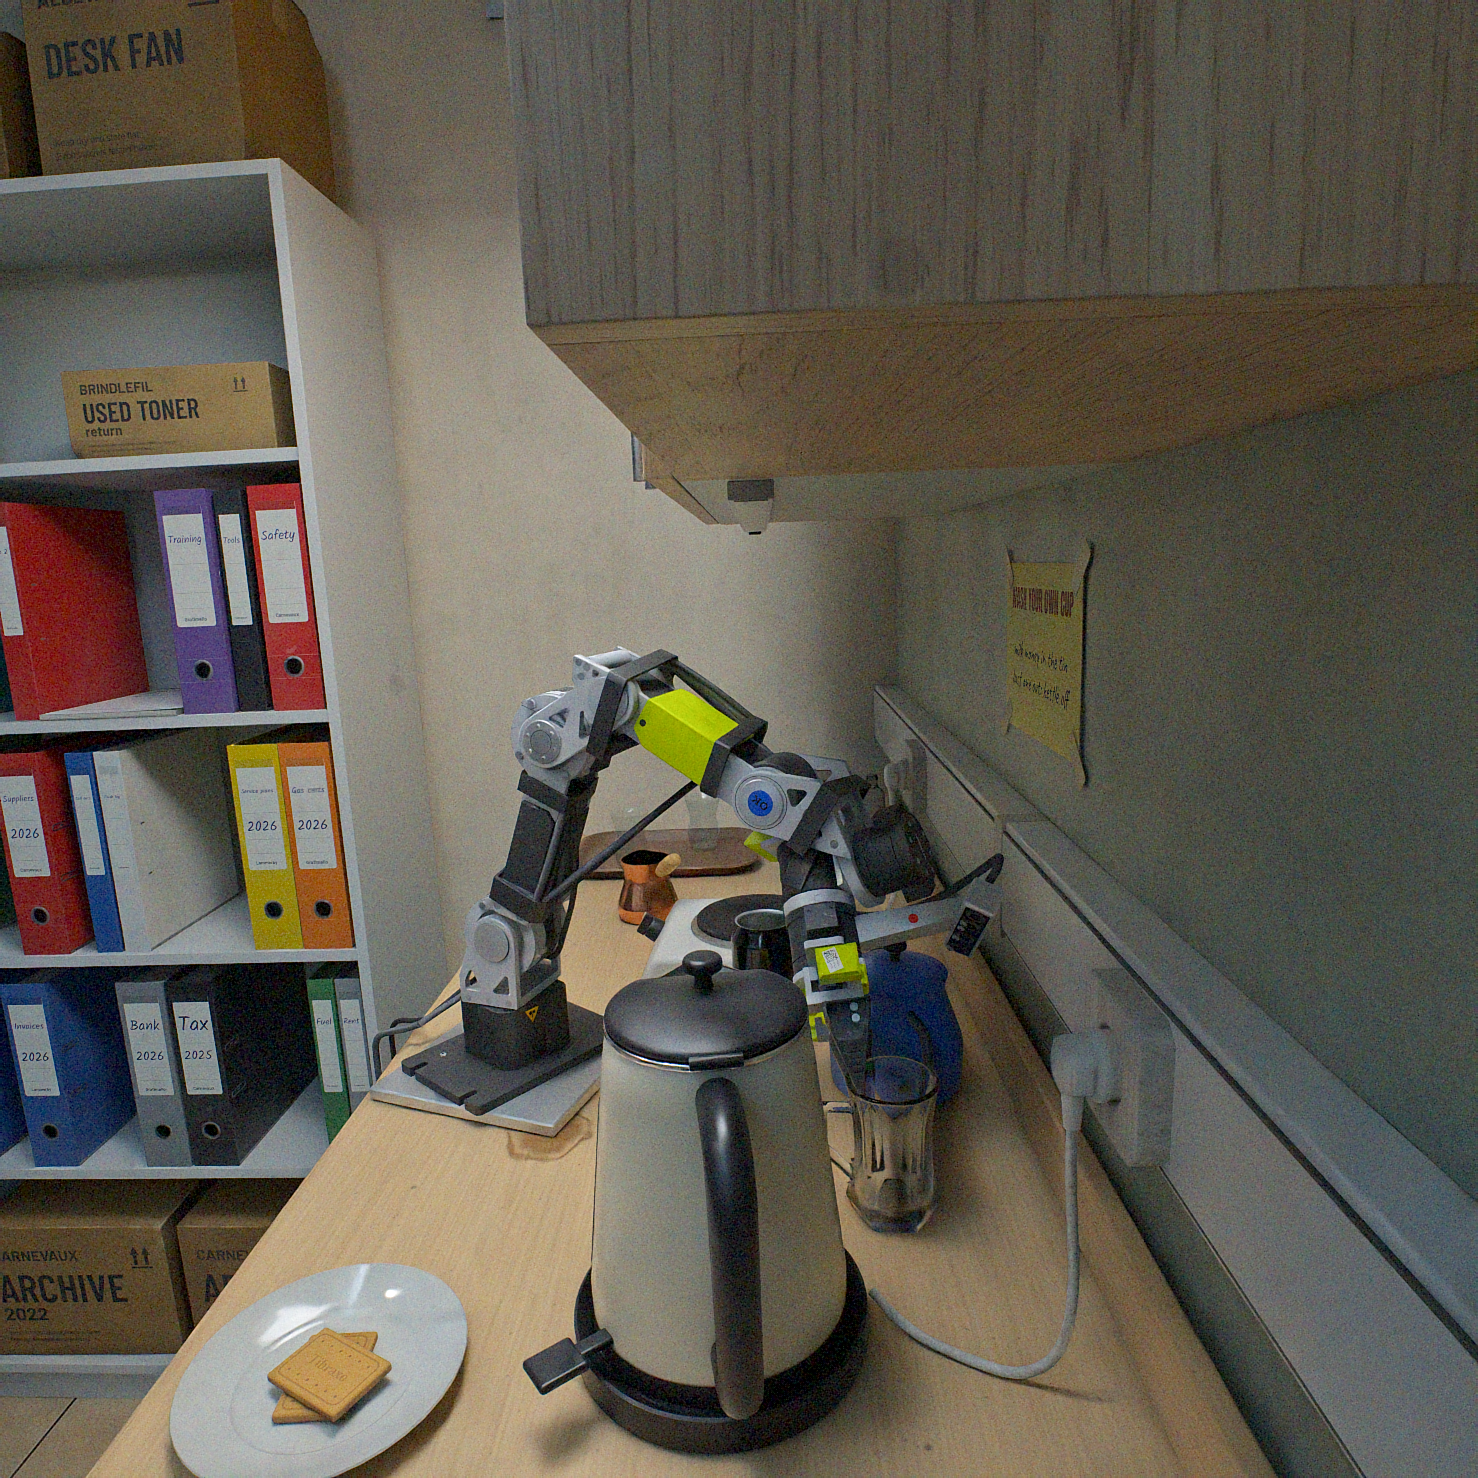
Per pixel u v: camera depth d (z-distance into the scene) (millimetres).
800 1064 526
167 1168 1515
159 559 1634
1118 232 198
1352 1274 318
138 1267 1566
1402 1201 313
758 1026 517
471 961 870
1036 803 825
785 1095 514
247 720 1377
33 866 1433
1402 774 345
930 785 1125
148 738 1530
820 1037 747
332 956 1439
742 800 740
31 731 1388
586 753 799
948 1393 537
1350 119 193
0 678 1502
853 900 754
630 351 233
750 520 887
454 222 1554
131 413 1356
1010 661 885
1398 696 346
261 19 1297
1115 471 614
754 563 1641
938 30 192
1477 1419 259
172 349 1570
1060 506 729
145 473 1370
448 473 1627
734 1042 504
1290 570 414
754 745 793
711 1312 506
